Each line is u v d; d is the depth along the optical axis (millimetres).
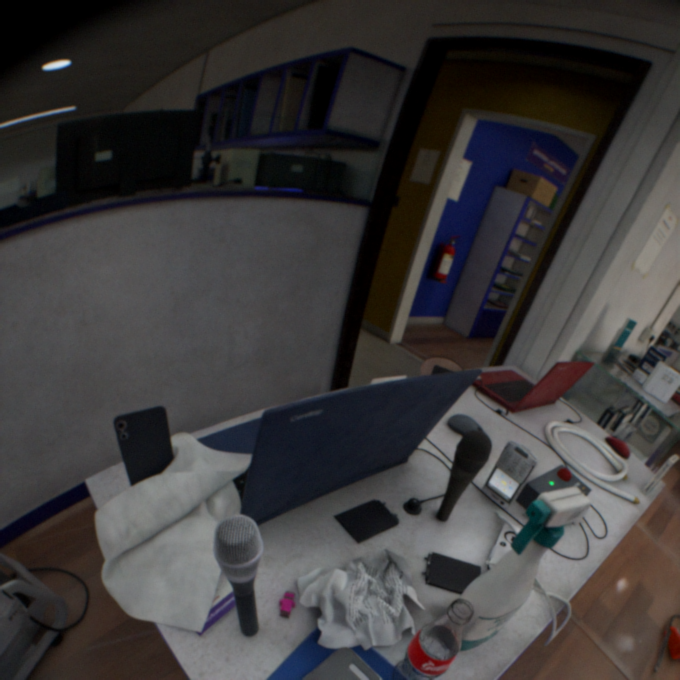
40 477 1101
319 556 561
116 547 449
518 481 671
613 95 657
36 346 732
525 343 1200
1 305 519
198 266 959
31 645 995
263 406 1796
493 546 650
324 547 571
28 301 589
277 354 1587
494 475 702
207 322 1196
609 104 722
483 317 3420
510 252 2935
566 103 839
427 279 2926
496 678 540
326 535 584
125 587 455
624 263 843
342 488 645
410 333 3179
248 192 800
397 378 790
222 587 487
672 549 2462
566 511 333
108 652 1112
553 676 1579
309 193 955
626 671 1719
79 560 1225
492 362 2438
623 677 1694
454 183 2025
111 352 990
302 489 546
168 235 773
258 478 428
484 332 3655
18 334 645
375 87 595
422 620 554
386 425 514
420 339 3146
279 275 1224
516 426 951
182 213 732
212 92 666
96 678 1057
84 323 817
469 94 1031
